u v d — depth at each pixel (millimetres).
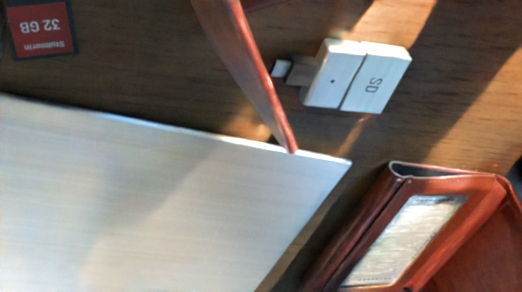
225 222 355
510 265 374
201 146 312
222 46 227
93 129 289
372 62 296
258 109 227
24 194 306
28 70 268
